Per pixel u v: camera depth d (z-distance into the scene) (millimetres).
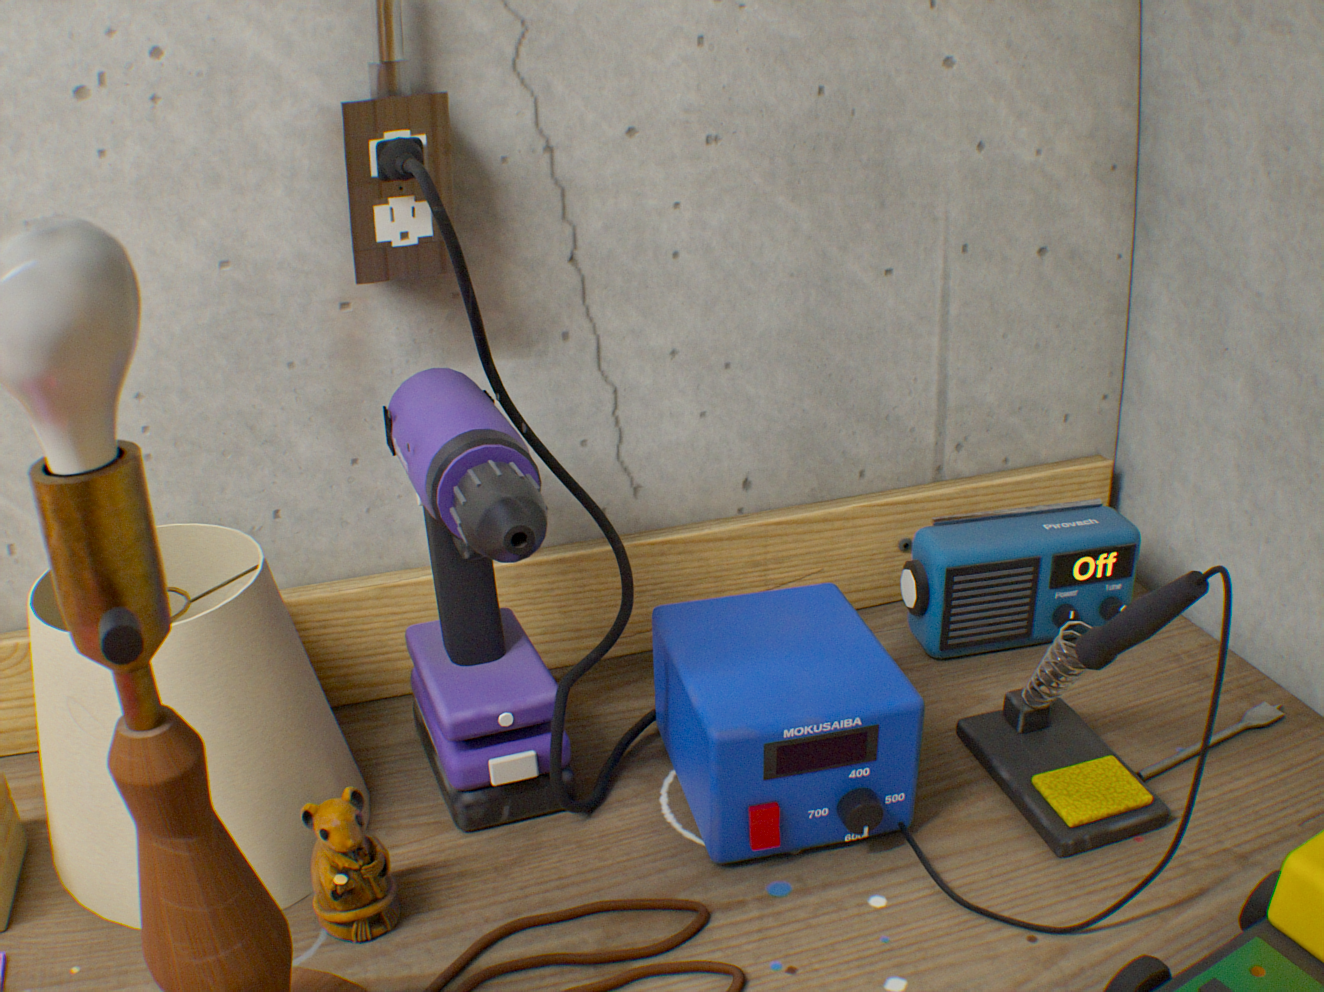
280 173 692
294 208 703
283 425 751
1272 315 777
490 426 611
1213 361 847
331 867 584
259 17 651
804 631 708
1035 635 854
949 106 817
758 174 792
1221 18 756
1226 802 675
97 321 336
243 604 605
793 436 875
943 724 778
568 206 760
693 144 770
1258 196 766
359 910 592
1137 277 918
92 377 344
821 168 805
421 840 681
